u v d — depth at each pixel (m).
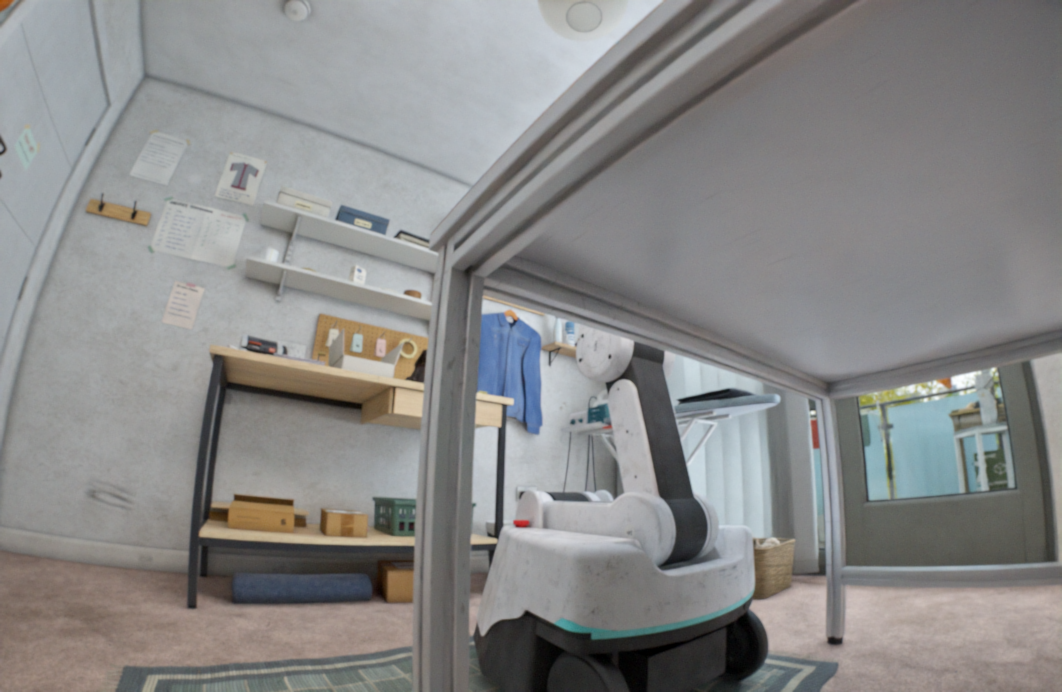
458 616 0.407
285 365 1.422
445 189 2.699
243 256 1.877
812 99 0.284
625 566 0.679
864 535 1.732
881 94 0.263
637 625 0.651
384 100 2.074
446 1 1.540
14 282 1.046
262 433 1.797
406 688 0.825
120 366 1.453
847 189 0.381
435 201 2.634
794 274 0.566
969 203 0.361
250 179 1.944
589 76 0.303
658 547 0.759
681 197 0.426
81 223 1.396
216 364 1.290
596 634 0.638
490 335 2.588
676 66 0.240
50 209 1.186
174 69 1.634
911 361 0.939
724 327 0.775
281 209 1.837
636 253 0.541
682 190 0.415
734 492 2.215
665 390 0.989
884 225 0.429
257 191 1.961
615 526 0.856
